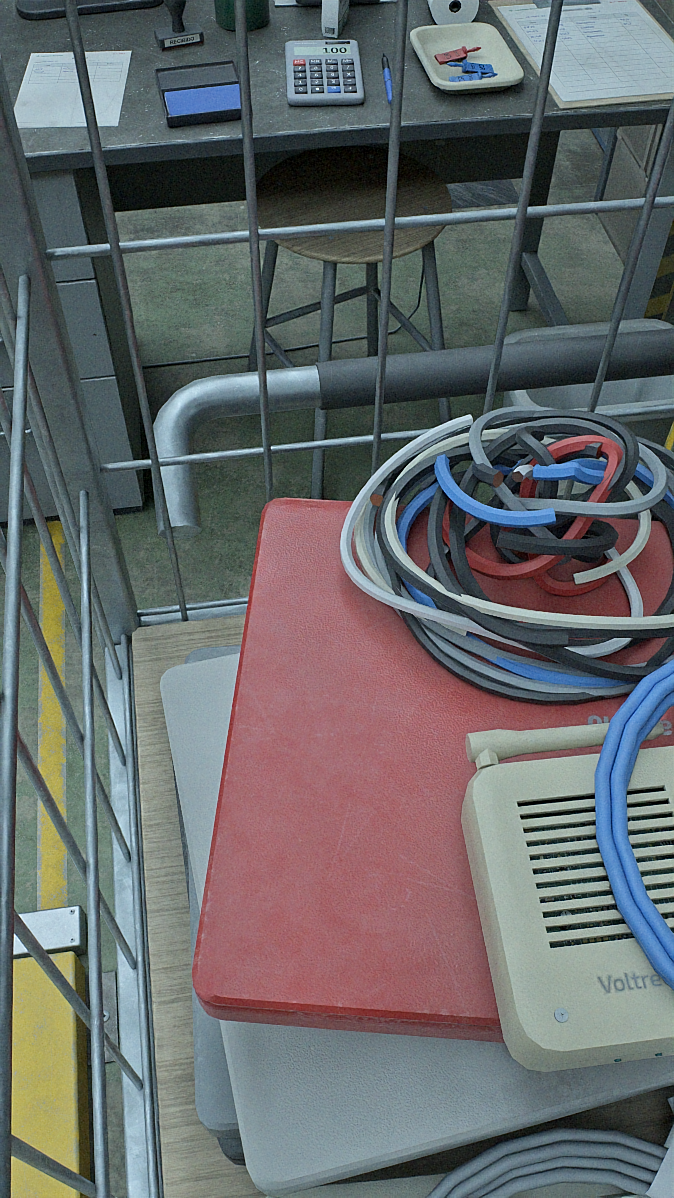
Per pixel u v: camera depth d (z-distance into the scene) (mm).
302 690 425
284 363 1815
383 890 375
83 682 450
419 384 598
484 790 367
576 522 417
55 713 1643
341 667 432
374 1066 394
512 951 333
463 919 369
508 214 439
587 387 1665
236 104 1286
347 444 538
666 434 1547
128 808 555
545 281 2068
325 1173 372
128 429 1688
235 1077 391
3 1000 245
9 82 1348
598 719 418
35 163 1251
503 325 483
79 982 1343
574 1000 323
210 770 468
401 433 541
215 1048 425
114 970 1410
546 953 332
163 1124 461
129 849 550
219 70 1360
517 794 366
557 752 409
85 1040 1330
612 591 457
